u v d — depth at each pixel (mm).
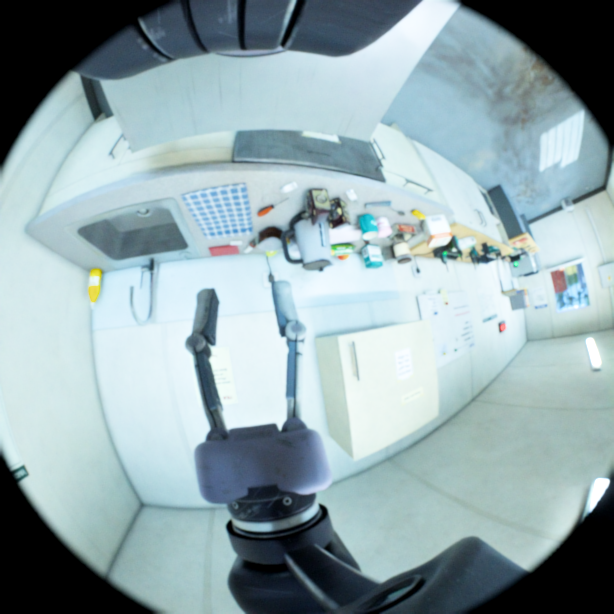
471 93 481
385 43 103
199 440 779
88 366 577
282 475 55
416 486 732
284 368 993
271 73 174
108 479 389
